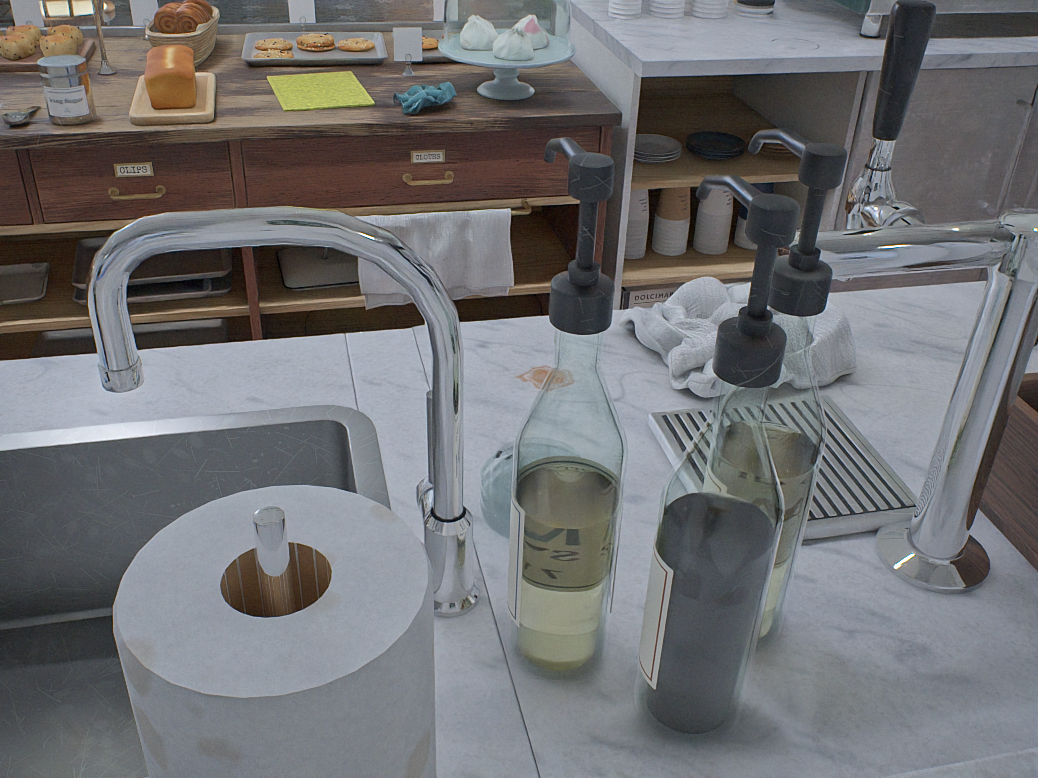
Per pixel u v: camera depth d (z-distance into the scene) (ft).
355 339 3.625
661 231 8.523
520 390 3.383
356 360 3.505
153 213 6.905
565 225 8.509
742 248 8.773
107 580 3.309
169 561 1.309
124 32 8.459
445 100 7.069
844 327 3.462
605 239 8.255
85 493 3.129
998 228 2.249
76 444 3.039
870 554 2.757
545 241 8.704
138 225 1.877
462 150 7.167
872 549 2.774
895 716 2.296
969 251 2.229
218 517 1.385
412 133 6.977
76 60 6.494
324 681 1.153
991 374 2.382
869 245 2.175
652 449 3.128
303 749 1.183
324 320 9.082
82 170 6.650
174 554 1.320
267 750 1.171
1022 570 2.725
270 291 7.748
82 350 8.432
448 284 7.470
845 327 3.465
